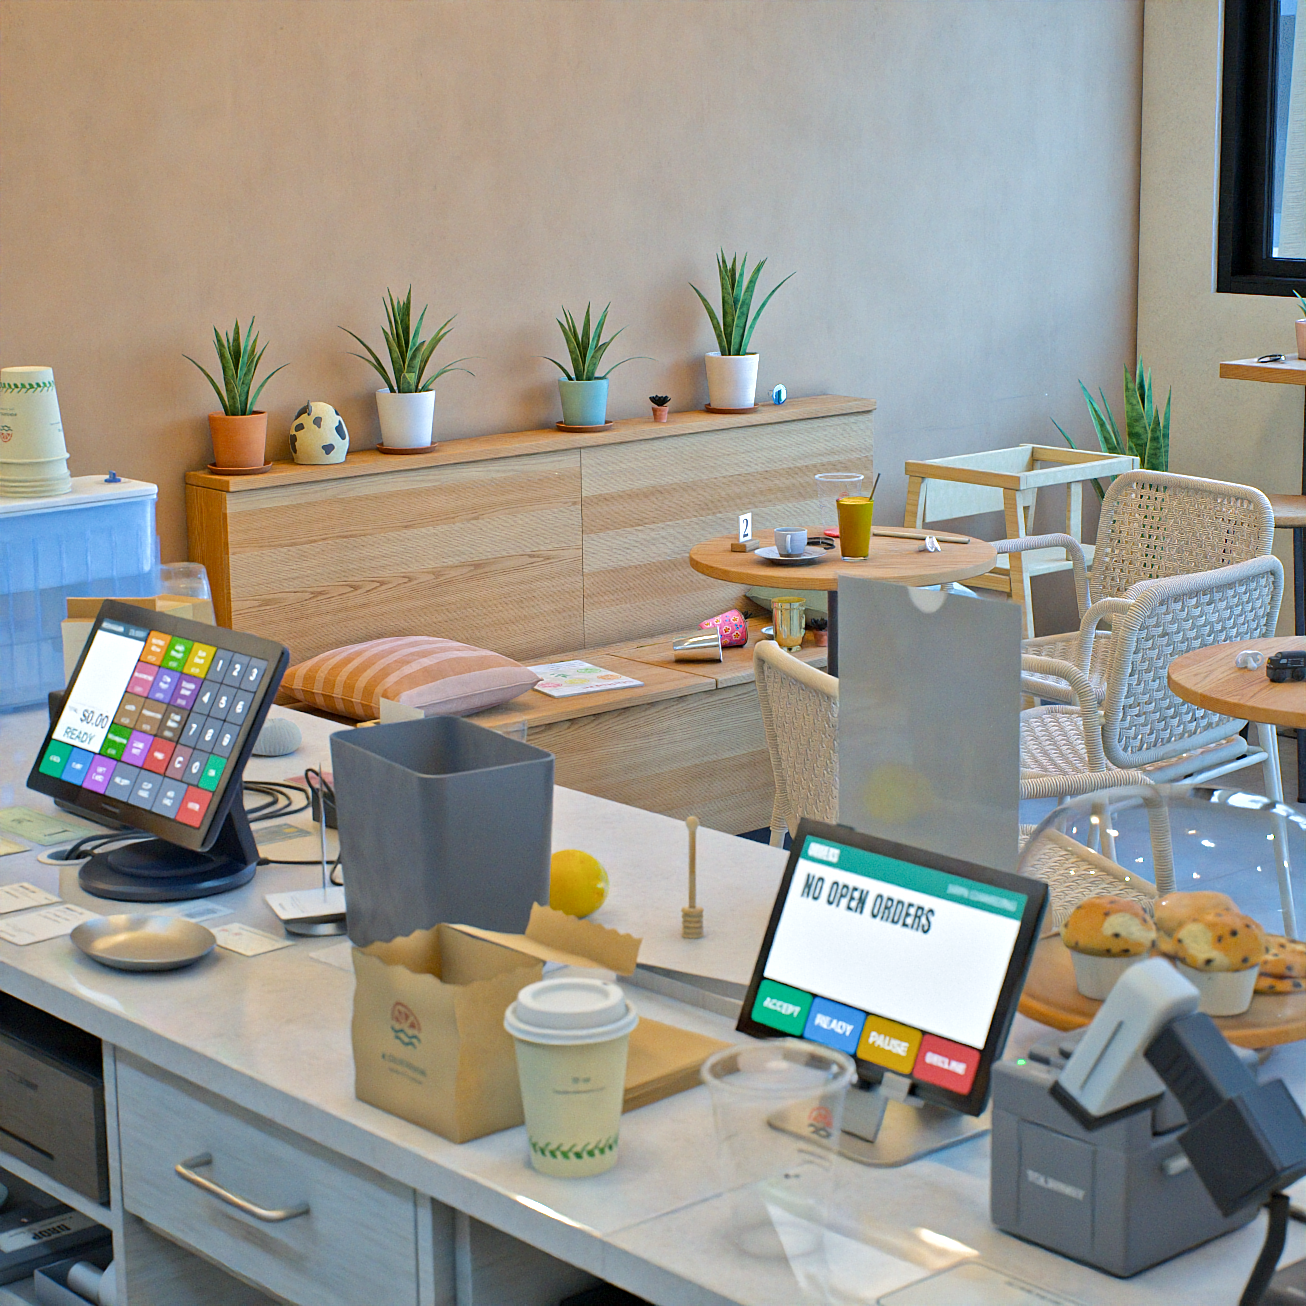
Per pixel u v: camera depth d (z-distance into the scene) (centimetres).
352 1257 216.3
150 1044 231.3
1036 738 530.8
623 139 624.5
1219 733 508.2
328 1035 228.3
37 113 530.1
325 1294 220.1
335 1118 211.6
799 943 211.4
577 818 292.7
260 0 558.4
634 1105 211.1
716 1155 202.2
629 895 265.4
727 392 640.6
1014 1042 224.5
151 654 272.9
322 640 571.9
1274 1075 216.5
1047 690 566.6
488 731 249.0
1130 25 730.6
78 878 270.7
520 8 600.7
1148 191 740.7
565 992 201.2
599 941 217.1
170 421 558.7
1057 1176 183.1
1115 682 480.6
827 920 210.1
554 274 617.2
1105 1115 164.0
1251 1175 156.3
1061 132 719.1
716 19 637.3
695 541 635.5
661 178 633.4
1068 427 737.4
